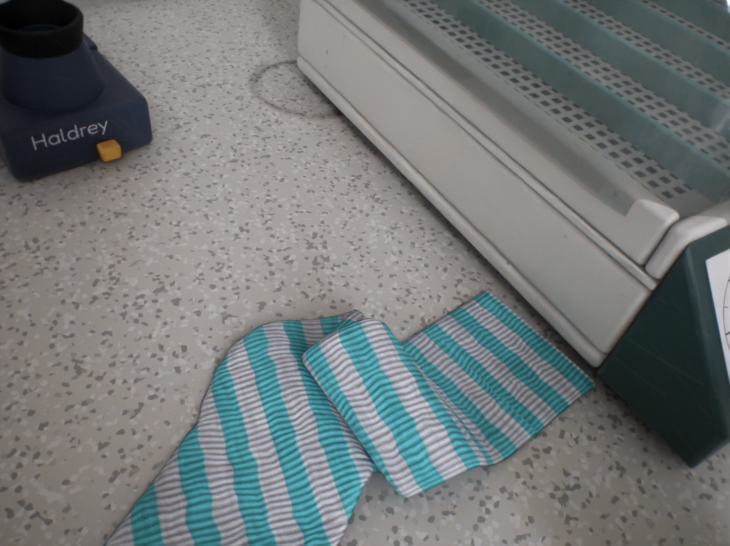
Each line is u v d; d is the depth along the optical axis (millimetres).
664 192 257
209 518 199
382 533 206
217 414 225
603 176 222
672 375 224
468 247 311
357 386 215
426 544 206
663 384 228
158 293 265
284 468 213
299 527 201
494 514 216
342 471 207
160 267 275
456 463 201
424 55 286
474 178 283
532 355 264
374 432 210
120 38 410
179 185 315
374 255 298
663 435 236
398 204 328
